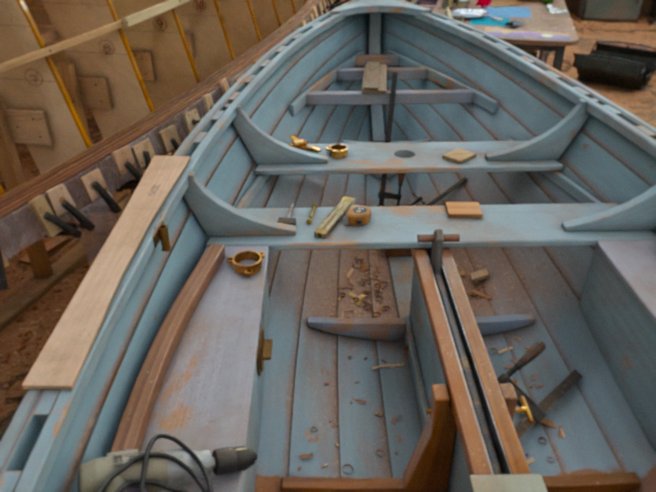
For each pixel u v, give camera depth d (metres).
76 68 2.755
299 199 2.318
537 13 4.225
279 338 1.806
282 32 4.057
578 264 1.936
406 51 3.106
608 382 1.650
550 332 1.869
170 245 1.424
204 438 1.121
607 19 7.274
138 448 1.086
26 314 2.620
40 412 0.937
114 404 1.142
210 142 1.808
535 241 1.696
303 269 2.107
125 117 2.838
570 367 1.750
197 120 2.905
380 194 2.604
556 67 3.724
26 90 2.382
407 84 3.080
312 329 1.911
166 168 1.626
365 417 1.671
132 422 1.106
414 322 1.850
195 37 3.439
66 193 2.264
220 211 1.678
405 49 3.112
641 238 1.700
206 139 1.805
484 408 1.241
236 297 1.486
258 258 1.610
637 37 6.699
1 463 0.861
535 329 1.896
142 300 1.354
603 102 2.029
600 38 6.687
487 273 2.125
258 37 3.794
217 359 1.300
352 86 3.087
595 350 1.736
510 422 1.174
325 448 1.560
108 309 1.146
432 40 2.939
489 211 1.837
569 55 6.123
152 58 3.101
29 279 2.784
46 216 2.170
